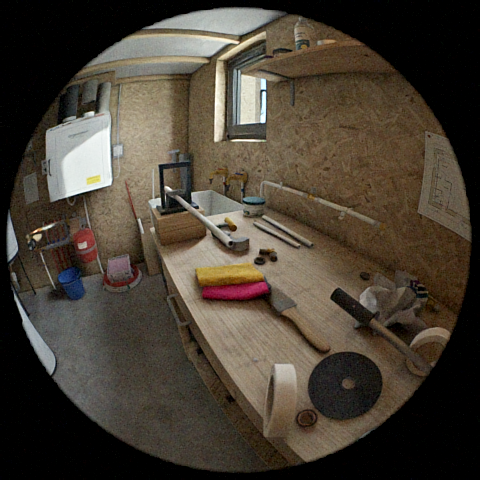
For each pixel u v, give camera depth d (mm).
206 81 1376
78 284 1544
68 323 1263
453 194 314
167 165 660
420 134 359
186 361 1194
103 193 1734
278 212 1036
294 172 888
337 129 630
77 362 958
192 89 1651
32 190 1219
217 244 726
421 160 389
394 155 471
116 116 1483
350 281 534
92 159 1236
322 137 701
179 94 1702
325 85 589
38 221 1361
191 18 548
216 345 362
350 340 353
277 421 157
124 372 1021
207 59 1219
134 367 1078
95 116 1108
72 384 770
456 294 328
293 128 814
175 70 1394
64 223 1546
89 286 1767
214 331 394
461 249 312
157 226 686
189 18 544
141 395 894
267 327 405
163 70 1335
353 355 312
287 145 877
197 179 1942
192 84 1629
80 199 1597
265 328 403
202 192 1581
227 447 650
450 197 327
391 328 358
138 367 1085
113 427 612
